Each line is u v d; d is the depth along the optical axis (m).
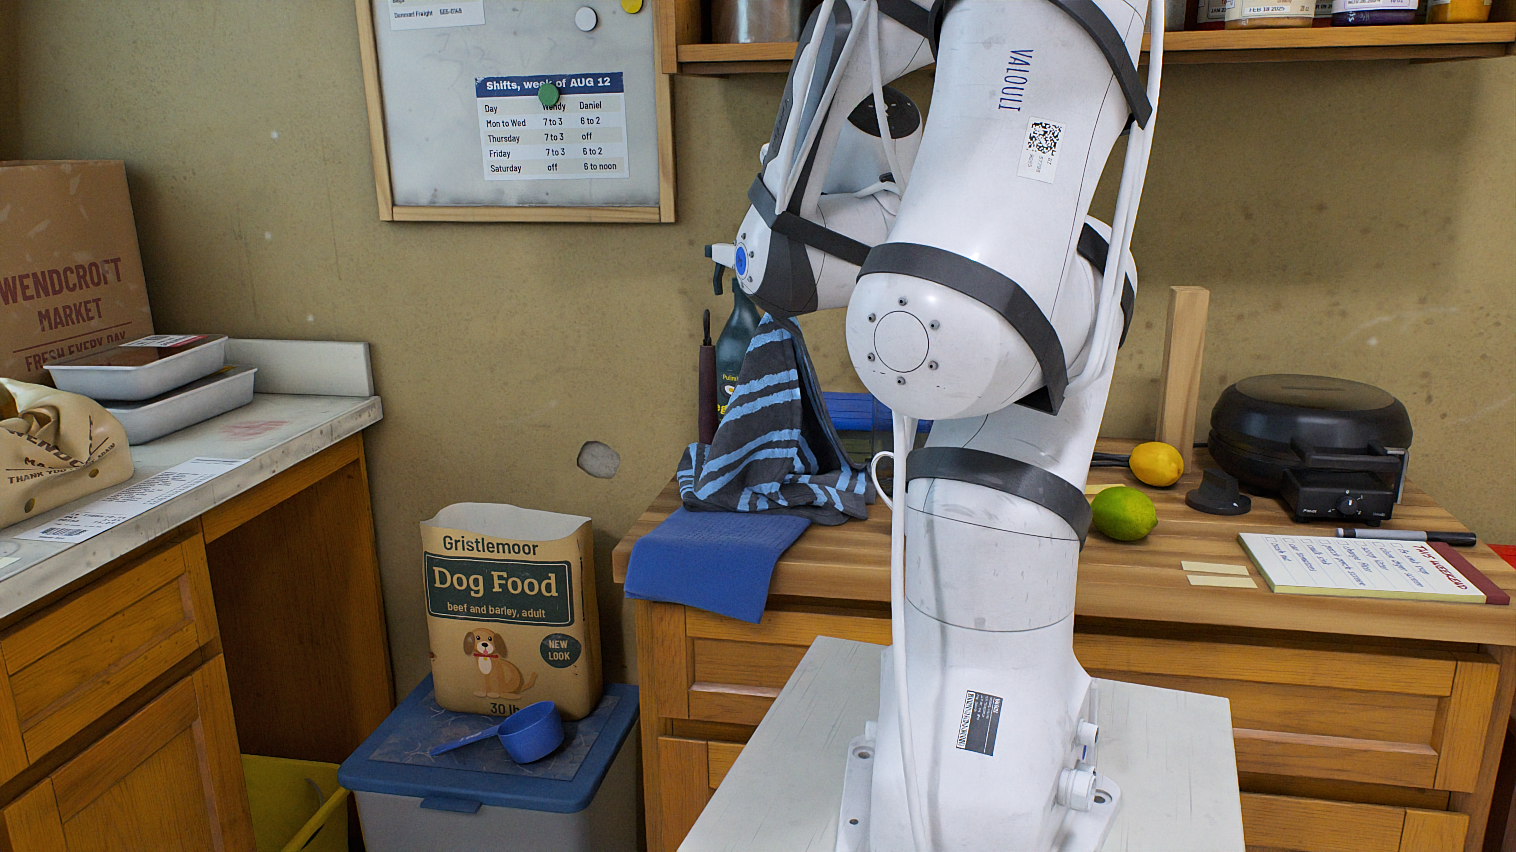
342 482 1.717
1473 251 1.347
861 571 1.083
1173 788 0.742
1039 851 0.632
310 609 1.799
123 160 1.622
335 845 1.765
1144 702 0.848
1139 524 1.106
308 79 1.568
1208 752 0.782
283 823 1.862
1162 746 0.790
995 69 0.571
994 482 0.651
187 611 1.309
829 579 1.093
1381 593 0.997
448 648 1.585
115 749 1.200
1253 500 1.249
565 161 1.519
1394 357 1.399
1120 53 0.566
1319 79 1.325
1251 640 1.054
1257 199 1.376
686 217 1.521
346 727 1.855
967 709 0.658
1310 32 1.075
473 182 1.554
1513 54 1.048
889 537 1.156
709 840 0.695
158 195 1.667
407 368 1.671
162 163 1.650
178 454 1.409
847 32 0.770
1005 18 0.563
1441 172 1.328
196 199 1.657
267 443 1.450
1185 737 0.801
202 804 1.354
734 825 0.710
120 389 1.448
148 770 1.261
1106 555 1.102
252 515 1.447
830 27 0.776
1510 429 1.397
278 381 1.698
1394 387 1.409
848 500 1.220
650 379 1.601
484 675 1.585
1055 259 0.574
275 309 1.685
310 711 1.860
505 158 1.535
